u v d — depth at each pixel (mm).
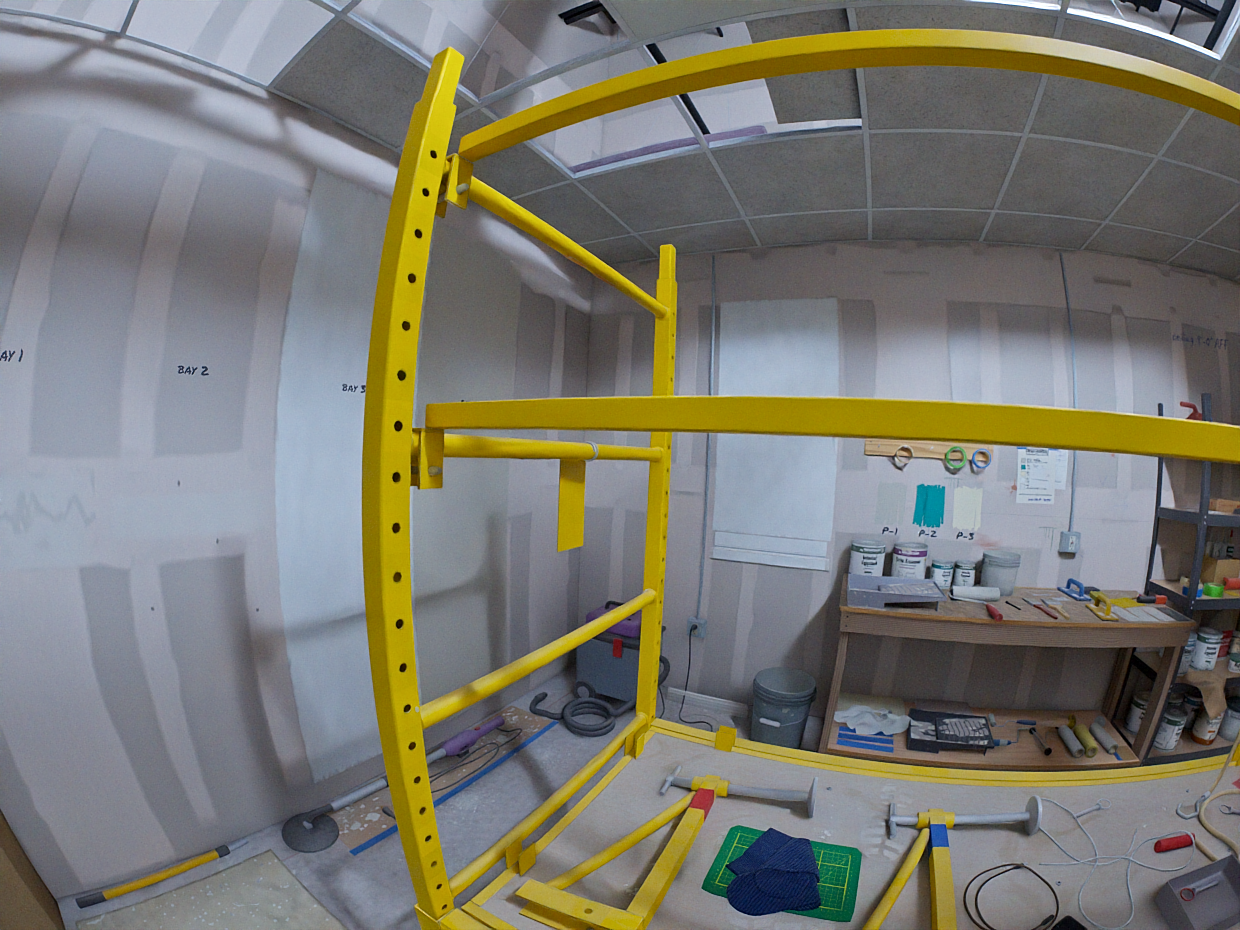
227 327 1109
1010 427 238
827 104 1243
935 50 235
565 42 2397
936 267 2015
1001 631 1429
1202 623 1231
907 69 948
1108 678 1536
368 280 1555
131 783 726
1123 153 846
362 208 1472
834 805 726
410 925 914
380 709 445
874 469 2209
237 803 1046
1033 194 1342
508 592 2402
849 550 2267
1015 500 1865
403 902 1000
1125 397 1546
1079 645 1258
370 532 436
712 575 2608
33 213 465
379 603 433
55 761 514
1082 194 1192
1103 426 206
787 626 2410
